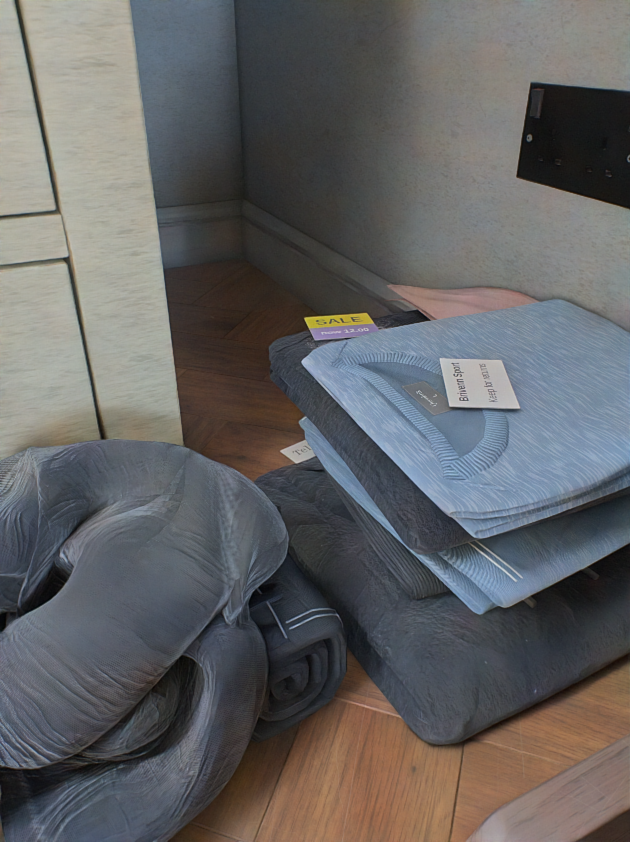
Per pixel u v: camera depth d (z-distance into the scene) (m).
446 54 0.741
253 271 1.345
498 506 0.359
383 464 0.438
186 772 0.388
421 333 0.544
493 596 0.421
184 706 0.450
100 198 0.546
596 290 0.632
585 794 0.374
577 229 0.635
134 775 0.418
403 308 0.910
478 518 0.360
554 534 0.450
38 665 0.368
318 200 1.088
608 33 0.562
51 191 0.525
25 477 0.437
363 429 0.435
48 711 0.375
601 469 0.387
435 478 0.383
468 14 0.698
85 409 0.621
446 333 0.545
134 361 0.624
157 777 0.407
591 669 0.500
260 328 1.100
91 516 0.436
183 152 1.281
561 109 0.609
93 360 0.606
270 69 1.134
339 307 1.078
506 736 0.480
